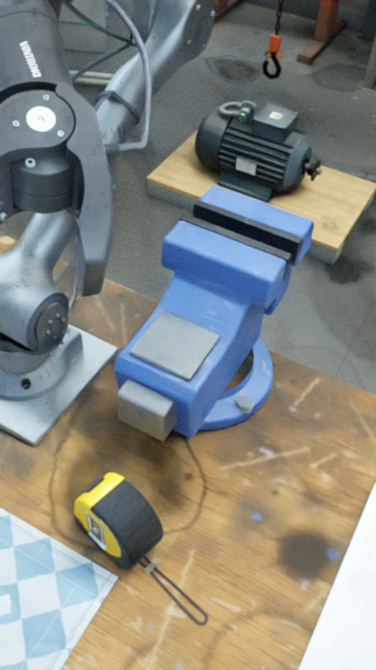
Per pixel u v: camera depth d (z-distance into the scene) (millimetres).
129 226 2325
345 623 585
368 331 2033
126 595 598
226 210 705
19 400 722
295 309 2084
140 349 638
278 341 1990
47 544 624
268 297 650
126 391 633
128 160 2596
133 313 832
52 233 668
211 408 694
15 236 2266
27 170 426
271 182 2277
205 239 675
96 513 568
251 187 2331
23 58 447
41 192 449
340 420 735
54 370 735
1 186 442
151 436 712
